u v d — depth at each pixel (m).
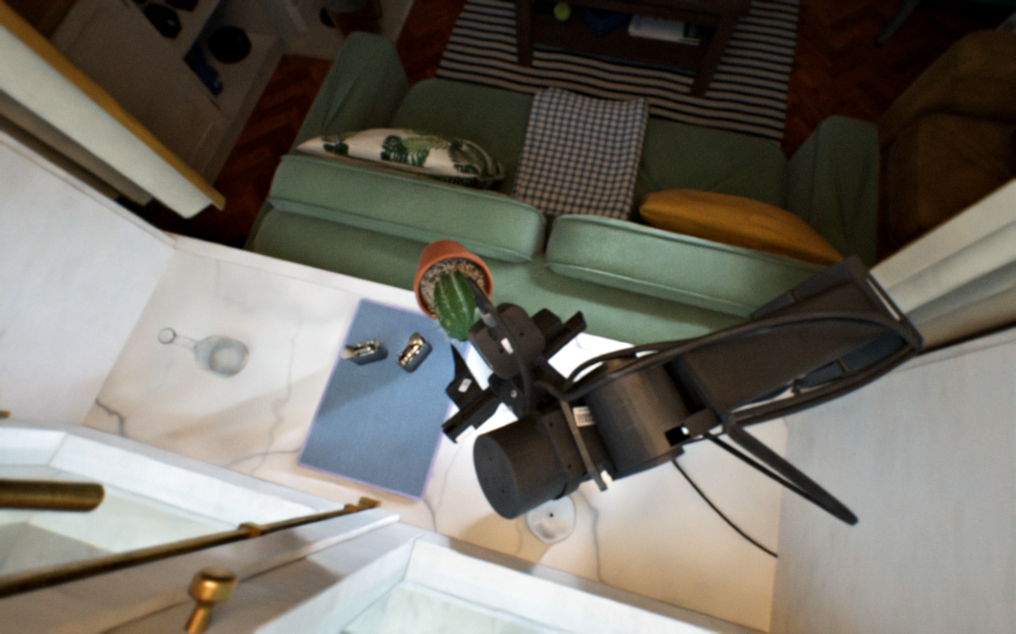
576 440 0.317
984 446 0.409
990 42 1.294
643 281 0.885
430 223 0.938
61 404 0.756
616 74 2.048
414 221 0.942
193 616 0.246
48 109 0.636
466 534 0.720
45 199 0.667
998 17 2.077
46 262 0.687
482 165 1.088
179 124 1.705
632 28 1.929
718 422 0.298
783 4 2.131
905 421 0.507
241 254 0.887
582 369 0.322
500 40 2.133
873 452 0.544
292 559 0.388
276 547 0.381
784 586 0.656
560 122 1.427
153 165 0.791
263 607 0.295
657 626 0.566
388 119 1.484
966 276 0.440
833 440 0.625
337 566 0.413
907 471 0.487
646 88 2.018
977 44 1.297
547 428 0.323
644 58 1.901
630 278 0.888
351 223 0.972
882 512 0.508
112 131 0.710
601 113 1.435
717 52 1.770
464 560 0.597
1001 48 1.287
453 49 2.118
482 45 2.127
